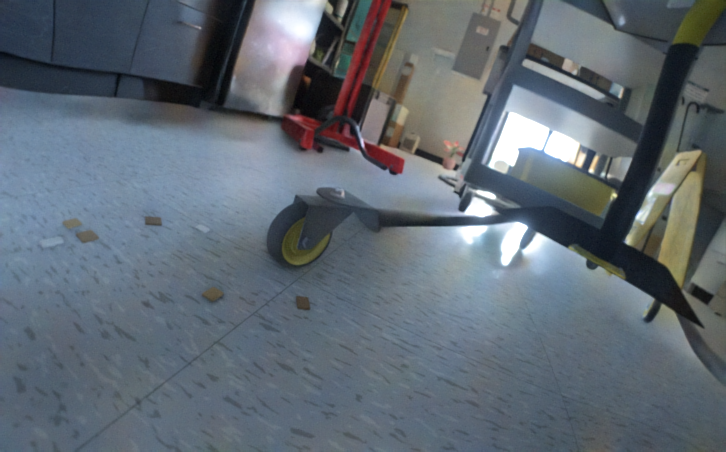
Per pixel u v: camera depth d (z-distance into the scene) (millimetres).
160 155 523
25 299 147
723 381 275
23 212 217
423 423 195
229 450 134
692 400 314
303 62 1734
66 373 124
